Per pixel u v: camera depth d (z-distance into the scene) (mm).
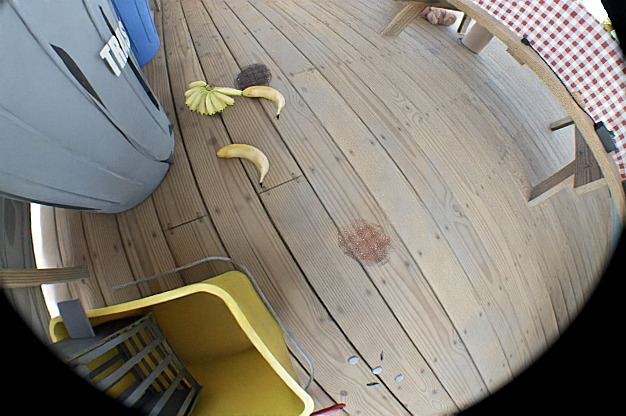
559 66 439
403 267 454
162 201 476
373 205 541
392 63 902
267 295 395
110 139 271
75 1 124
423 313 380
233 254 438
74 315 116
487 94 940
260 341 165
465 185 605
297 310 381
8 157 103
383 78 827
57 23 112
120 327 152
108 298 304
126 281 345
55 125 159
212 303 361
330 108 700
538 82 1404
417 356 303
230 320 345
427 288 420
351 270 445
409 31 1160
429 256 472
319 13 1096
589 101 350
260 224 486
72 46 147
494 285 411
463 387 200
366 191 561
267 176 554
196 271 401
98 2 170
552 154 798
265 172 532
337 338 344
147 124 381
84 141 216
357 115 706
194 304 352
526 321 304
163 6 1055
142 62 698
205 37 856
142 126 360
